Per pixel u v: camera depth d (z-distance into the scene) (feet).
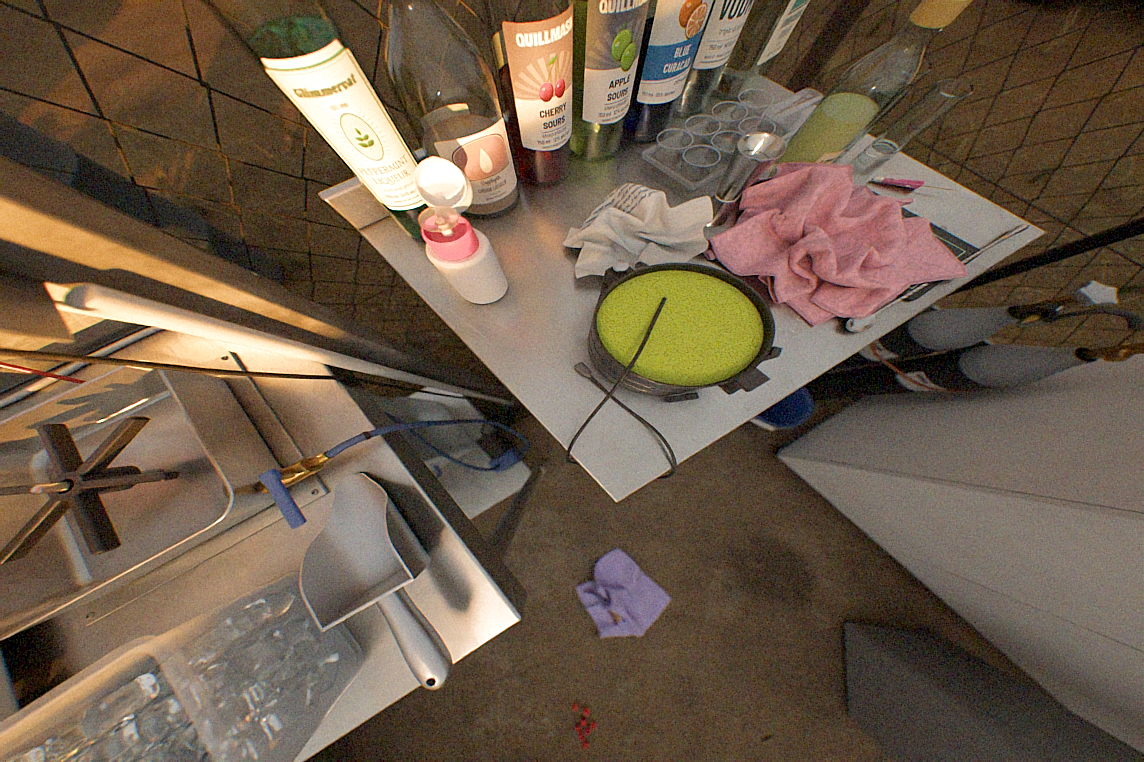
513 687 3.001
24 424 0.843
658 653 3.043
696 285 0.782
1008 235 0.998
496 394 3.063
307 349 0.817
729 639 3.059
